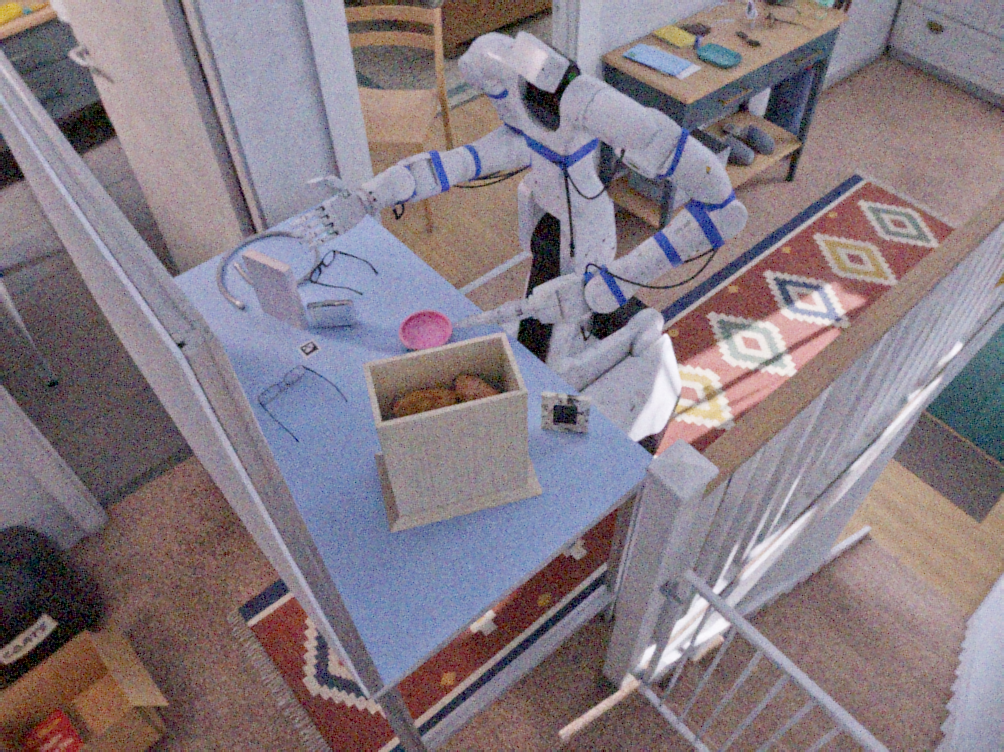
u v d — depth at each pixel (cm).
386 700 133.5
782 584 312.1
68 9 219.8
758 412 142.2
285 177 207.7
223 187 209.9
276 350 175.1
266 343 176.6
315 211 162.9
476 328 177.8
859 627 347.0
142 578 225.9
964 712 295.4
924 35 392.2
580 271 181.8
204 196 227.1
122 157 371.5
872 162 351.2
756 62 256.7
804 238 316.1
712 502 147.6
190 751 193.4
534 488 148.5
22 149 98.6
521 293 299.7
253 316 182.4
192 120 197.0
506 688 183.5
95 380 277.3
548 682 204.1
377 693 125.7
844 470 243.9
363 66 418.6
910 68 409.0
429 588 137.2
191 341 58.2
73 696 201.0
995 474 552.0
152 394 272.2
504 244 318.5
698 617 214.8
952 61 387.7
